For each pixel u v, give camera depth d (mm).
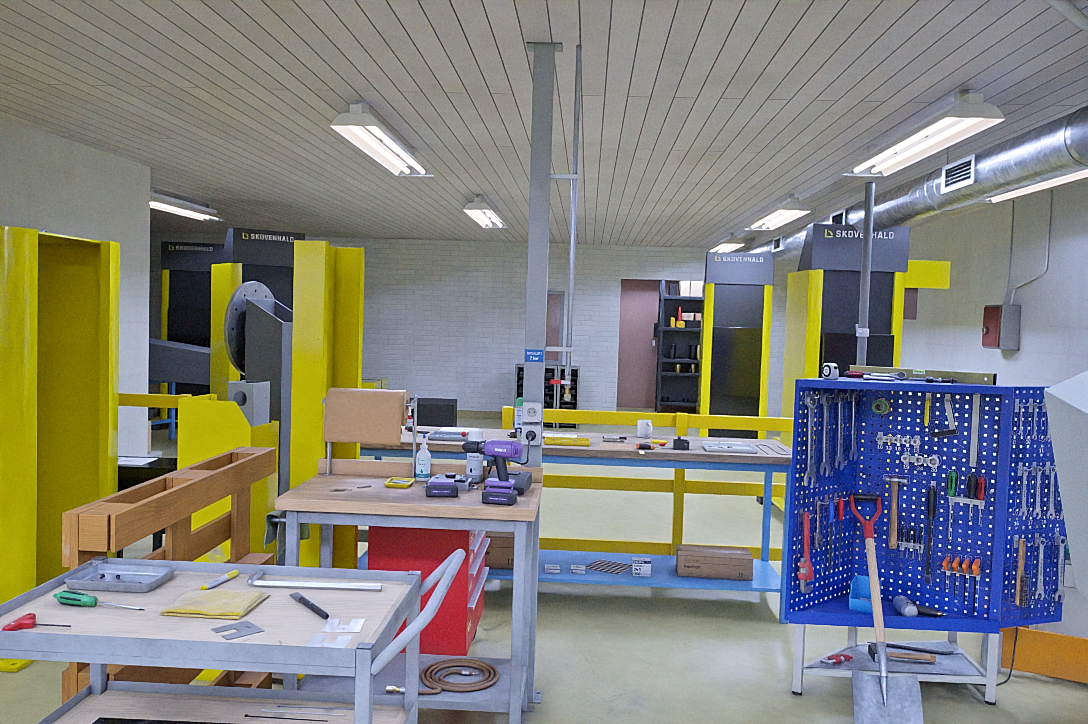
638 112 4542
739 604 4873
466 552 3629
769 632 4448
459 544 3629
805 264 6750
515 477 3261
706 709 3544
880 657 3443
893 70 3650
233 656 1719
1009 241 7188
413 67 3839
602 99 4295
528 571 3453
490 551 4772
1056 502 3746
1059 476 337
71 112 4989
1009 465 3642
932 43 3288
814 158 5648
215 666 1722
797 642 3703
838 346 6548
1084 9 2892
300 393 3602
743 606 4841
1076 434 309
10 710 3342
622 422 5346
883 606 3849
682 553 4768
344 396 3361
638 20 3139
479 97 4335
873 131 4808
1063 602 3987
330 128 5199
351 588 2132
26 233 3742
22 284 3735
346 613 1977
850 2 2897
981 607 3720
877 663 3798
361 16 3193
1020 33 3145
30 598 1988
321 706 2220
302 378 3597
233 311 4459
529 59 3662
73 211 5907
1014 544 3677
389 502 3037
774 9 2985
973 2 2862
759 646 4252
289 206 9305
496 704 3084
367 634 1853
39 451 4624
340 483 3340
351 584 2135
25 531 3805
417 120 4904
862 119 4536
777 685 3802
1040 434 3694
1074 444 314
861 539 3980
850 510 3969
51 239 4266
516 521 3031
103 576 2161
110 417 4455
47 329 4592
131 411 6754
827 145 5224
